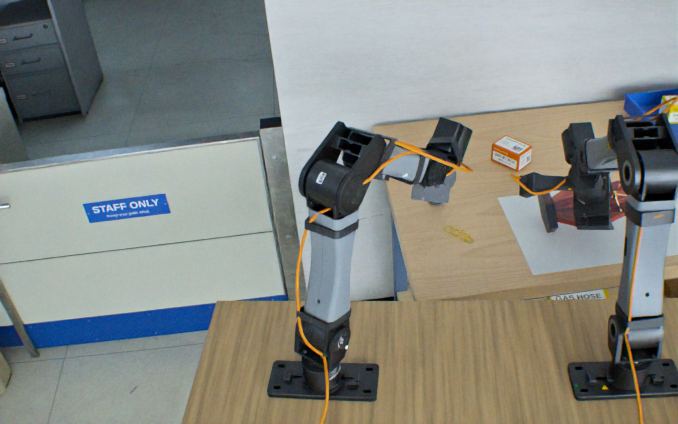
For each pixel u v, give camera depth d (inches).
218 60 166.92
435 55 71.10
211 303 90.55
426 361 46.50
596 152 44.04
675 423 40.68
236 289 89.36
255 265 87.13
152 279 86.84
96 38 186.78
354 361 46.98
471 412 42.89
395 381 45.34
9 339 93.67
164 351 92.50
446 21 68.83
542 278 54.07
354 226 39.32
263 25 182.89
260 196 80.58
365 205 82.40
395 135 72.83
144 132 141.19
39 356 92.95
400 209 62.56
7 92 148.46
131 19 196.18
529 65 72.87
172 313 90.91
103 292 87.38
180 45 176.73
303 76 71.08
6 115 93.60
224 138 75.78
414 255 57.43
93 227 80.79
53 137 143.04
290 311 51.25
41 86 144.71
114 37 185.95
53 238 81.17
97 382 88.77
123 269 85.32
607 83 75.16
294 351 44.30
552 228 55.73
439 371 45.72
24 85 144.04
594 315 48.53
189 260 85.51
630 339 40.23
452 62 71.79
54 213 78.92
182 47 175.53
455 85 73.54
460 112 75.71
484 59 71.92
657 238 38.51
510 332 47.95
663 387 42.49
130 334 92.62
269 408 44.31
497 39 70.61
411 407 43.57
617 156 39.15
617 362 41.29
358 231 84.79
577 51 72.32
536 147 69.13
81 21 151.04
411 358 46.81
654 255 39.00
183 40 179.30
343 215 38.26
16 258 82.46
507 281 54.12
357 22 67.98
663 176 36.47
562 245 56.97
